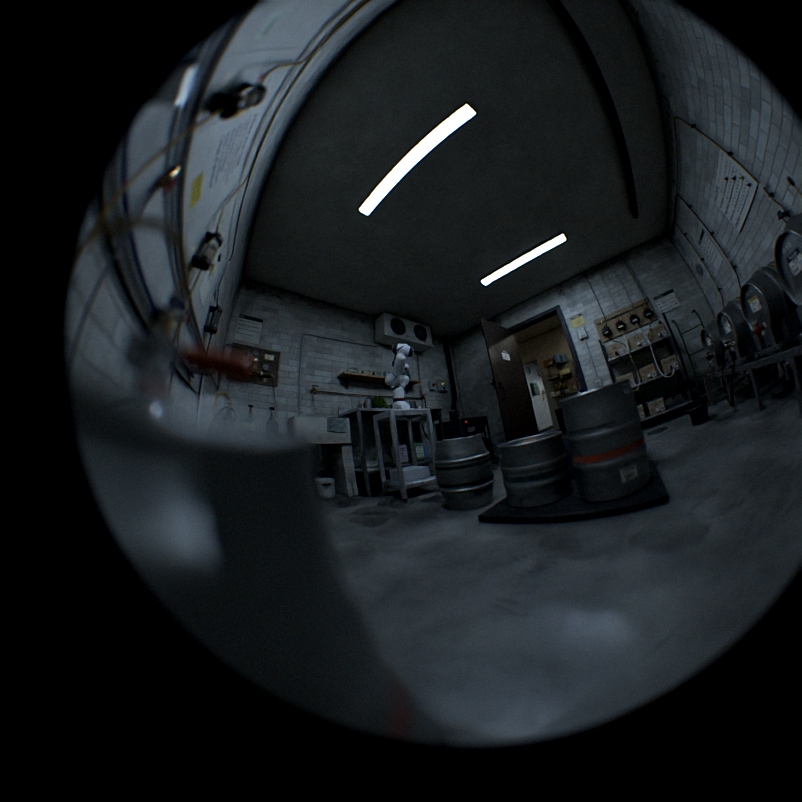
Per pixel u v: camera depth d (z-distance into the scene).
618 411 0.840
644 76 0.516
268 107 0.344
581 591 0.307
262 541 0.053
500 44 0.552
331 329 2.725
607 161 1.442
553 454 1.057
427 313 3.619
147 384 0.060
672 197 1.626
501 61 0.682
